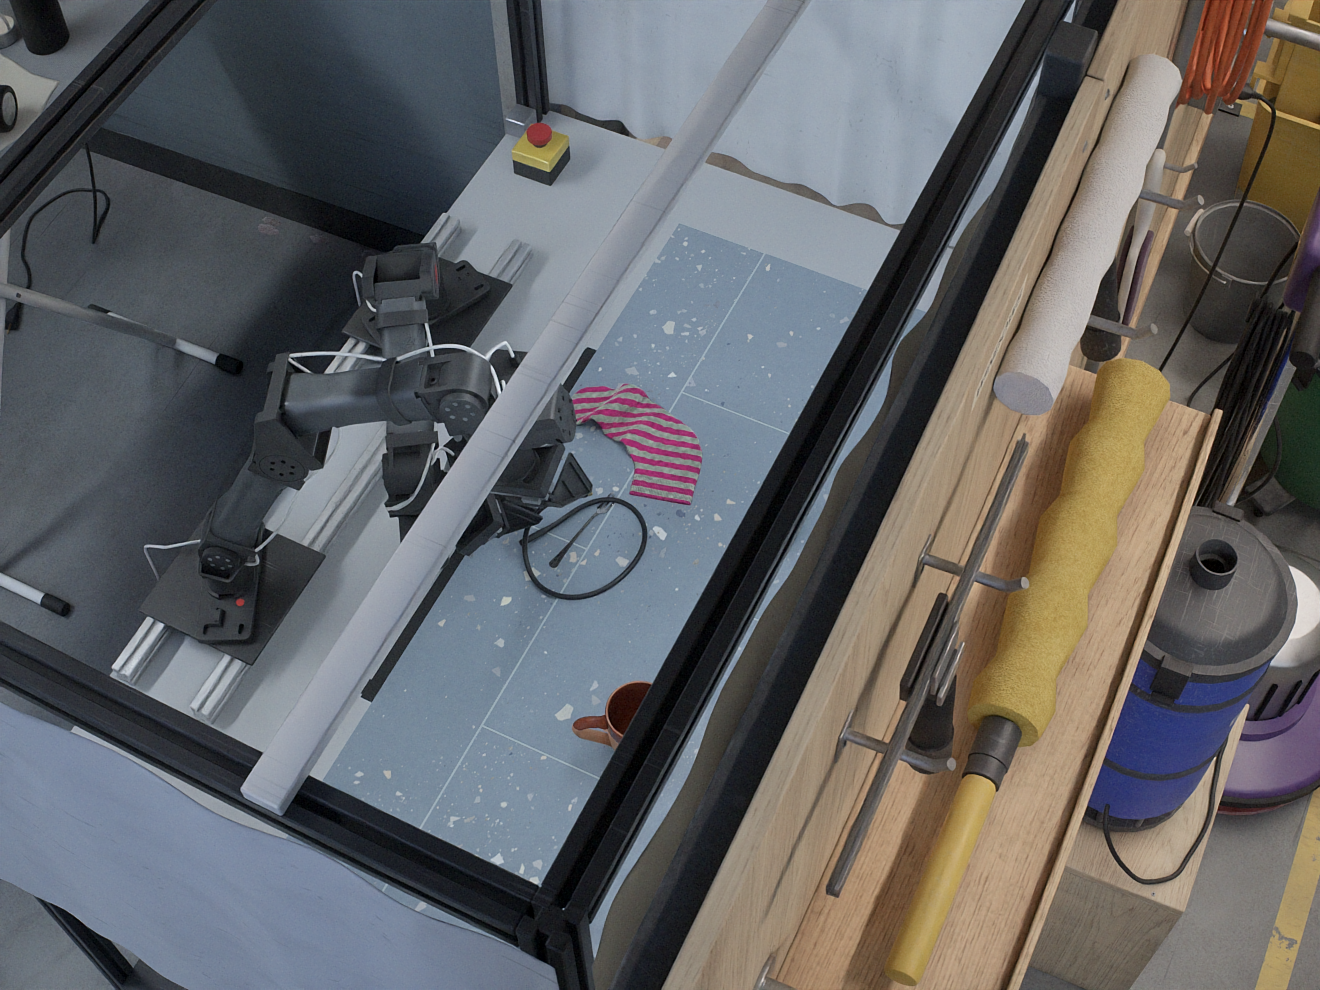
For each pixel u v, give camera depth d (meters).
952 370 1.079
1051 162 1.175
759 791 0.927
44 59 2.711
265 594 2.328
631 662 2.306
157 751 1.352
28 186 1.724
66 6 2.781
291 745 1.337
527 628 2.336
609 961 1.339
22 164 1.707
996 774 1.317
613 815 1.329
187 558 2.361
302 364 3.500
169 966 1.997
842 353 1.557
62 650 3.147
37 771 1.502
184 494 3.332
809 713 0.952
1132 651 1.408
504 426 1.499
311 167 3.533
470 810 2.193
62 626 3.175
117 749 2.244
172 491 3.336
